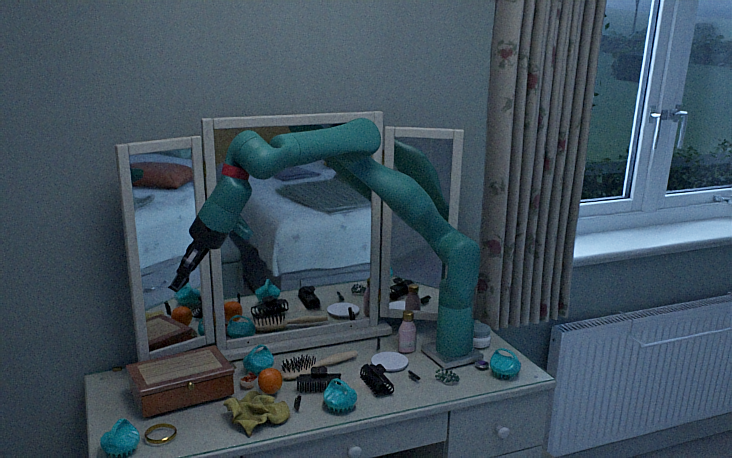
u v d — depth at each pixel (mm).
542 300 2183
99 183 1687
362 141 1565
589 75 1966
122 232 1746
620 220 2574
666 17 2370
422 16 1852
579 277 2371
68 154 1639
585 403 2463
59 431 1859
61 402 1834
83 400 1855
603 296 2443
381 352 1927
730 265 2638
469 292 1830
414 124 1949
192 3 1631
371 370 1773
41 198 1649
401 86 1896
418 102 1931
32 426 1827
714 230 2595
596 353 2408
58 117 1605
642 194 2596
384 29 1825
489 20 1929
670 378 2596
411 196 1685
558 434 2466
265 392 1706
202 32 1660
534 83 1899
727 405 2777
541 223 2071
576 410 2459
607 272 2412
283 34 1732
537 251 2108
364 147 1571
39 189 1641
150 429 1564
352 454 1622
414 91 1915
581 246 2394
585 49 1928
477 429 1787
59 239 1695
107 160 1676
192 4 1631
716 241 2514
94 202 1697
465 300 1831
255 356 1813
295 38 1747
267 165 1355
